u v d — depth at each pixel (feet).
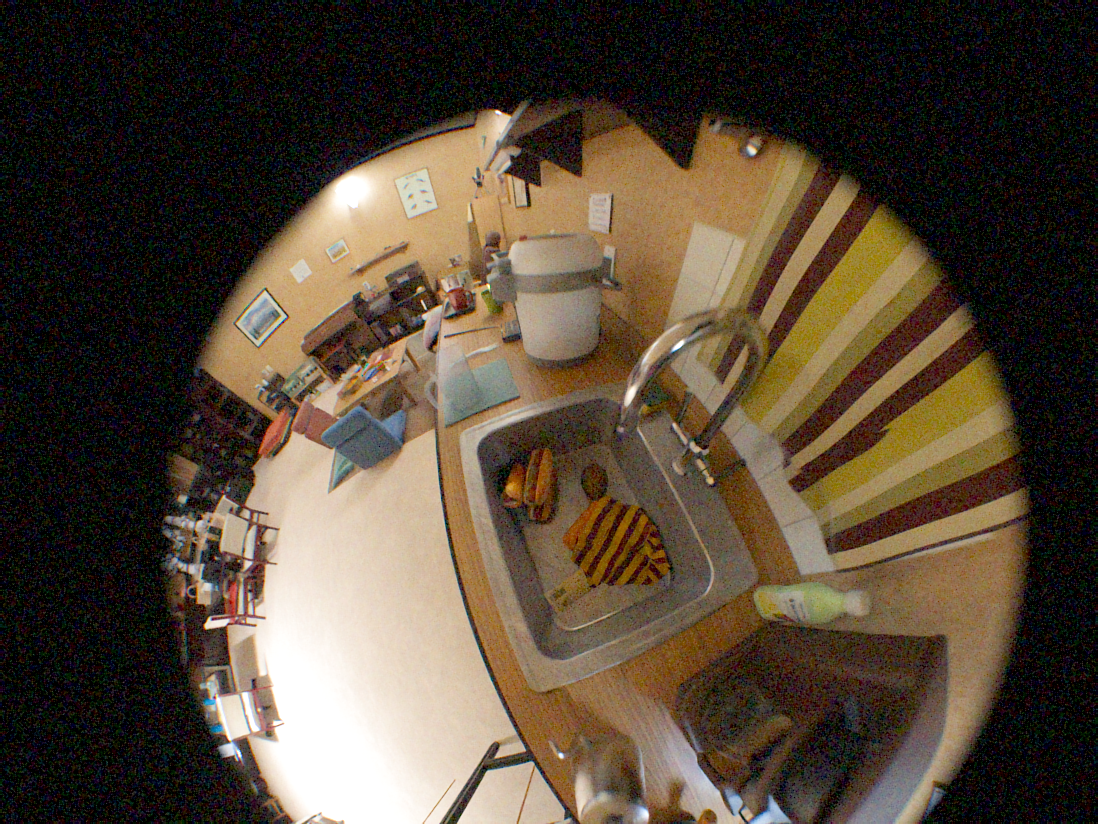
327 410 5.113
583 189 0.767
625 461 1.814
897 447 0.308
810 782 0.239
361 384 3.691
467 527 1.208
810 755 0.304
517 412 1.438
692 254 0.671
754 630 1.107
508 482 1.558
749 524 1.293
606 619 1.586
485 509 1.235
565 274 0.860
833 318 0.280
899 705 0.211
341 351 4.626
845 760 0.212
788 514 0.999
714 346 0.772
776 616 0.986
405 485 4.257
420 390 5.145
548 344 1.350
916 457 0.249
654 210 0.607
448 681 3.221
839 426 0.453
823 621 0.691
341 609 3.330
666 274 0.934
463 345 1.734
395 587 3.625
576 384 1.552
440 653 3.361
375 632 3.310
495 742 2.916
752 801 0.606
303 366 4.080
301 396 5.091
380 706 2.839
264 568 3.179
